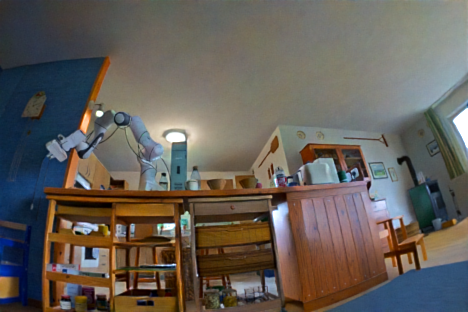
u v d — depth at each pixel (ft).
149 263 11.594
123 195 3.741
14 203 3.584
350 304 3.149
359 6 5.714
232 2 5.635
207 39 6.801
